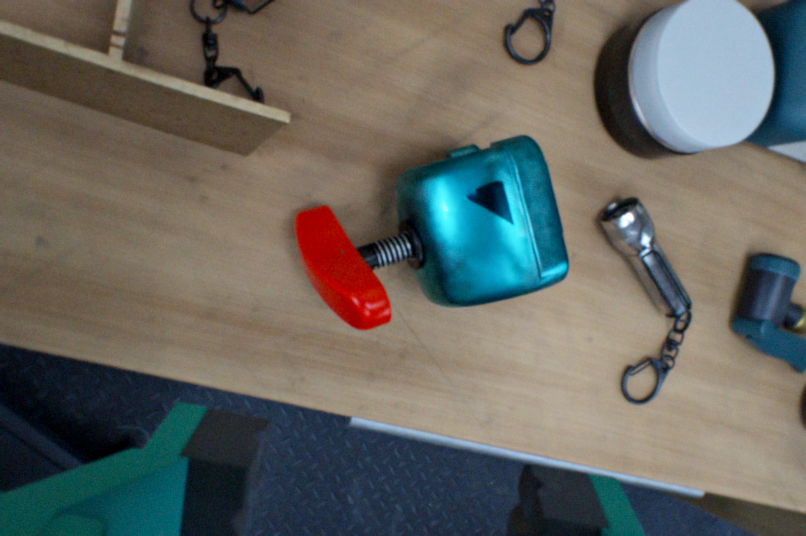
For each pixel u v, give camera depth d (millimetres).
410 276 302
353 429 1189
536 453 328
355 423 393
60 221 253
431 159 303
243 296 277
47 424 1023
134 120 255
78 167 254
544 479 110
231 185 274
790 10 328
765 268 353
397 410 302
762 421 377
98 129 256
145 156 262
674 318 353
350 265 247
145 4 259
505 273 250
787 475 385
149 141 262
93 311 258
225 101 198
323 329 289
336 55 286
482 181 245
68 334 255
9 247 248
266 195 278
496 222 246
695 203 355
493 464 1287
